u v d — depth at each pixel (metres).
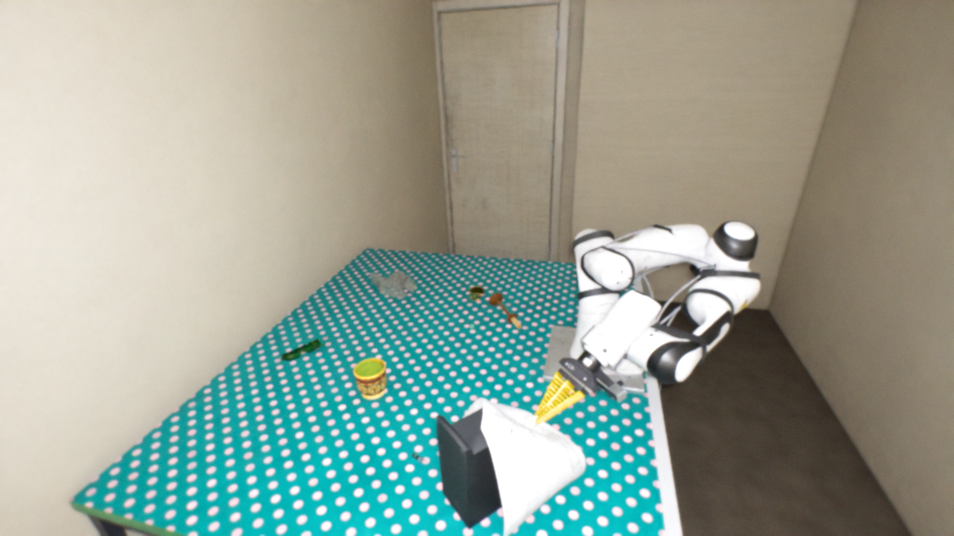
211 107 1.406
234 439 1.162
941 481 1.619
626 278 1.130
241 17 1.496
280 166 1.739
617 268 1.122
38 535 1.031
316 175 1.972
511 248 3.802
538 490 0.878
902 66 1.999
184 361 1.380
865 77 2.270
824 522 1.800
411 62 2.877
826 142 2.600
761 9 2.500
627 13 2.672
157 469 1.086
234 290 1.557
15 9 0.919
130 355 1.212
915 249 1.835
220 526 0.944
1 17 0.899
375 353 1.472
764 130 2.748
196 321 1.412
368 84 2.359
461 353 1.451
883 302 2.004
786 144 2.750
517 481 0.852
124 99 1.145
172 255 1.312
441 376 1.352
